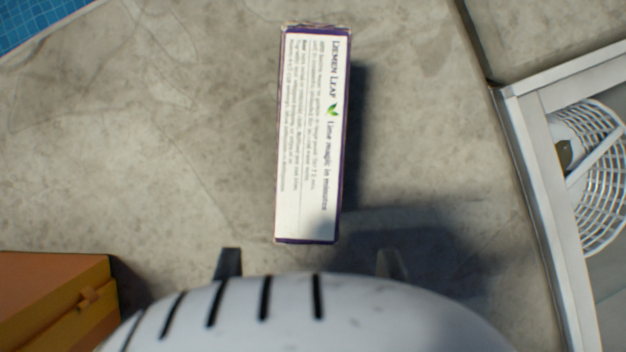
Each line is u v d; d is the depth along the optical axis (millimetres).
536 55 227
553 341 247
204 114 231
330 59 157
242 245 239
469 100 230
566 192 250
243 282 58
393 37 226
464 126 231
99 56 227
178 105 230
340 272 241
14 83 228
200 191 236
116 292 235
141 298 243
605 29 225
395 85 229
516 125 231
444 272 241
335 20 225
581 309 259
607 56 225
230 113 231
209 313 51
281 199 163
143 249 240
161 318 54
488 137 232
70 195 236
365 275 241
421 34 225
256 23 225
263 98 230
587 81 241
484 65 243
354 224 238
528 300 243
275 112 231
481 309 244
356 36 226
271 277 59
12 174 235
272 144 233
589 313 259
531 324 245
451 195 236
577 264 255
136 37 226
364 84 229
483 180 235
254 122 231
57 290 178
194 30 225
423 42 226
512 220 237
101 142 232
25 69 227
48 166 234
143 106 230
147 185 235
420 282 242
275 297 53
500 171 234
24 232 239
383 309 52
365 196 236
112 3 223
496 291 242
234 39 226
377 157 233
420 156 233
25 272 198
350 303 52
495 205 236
